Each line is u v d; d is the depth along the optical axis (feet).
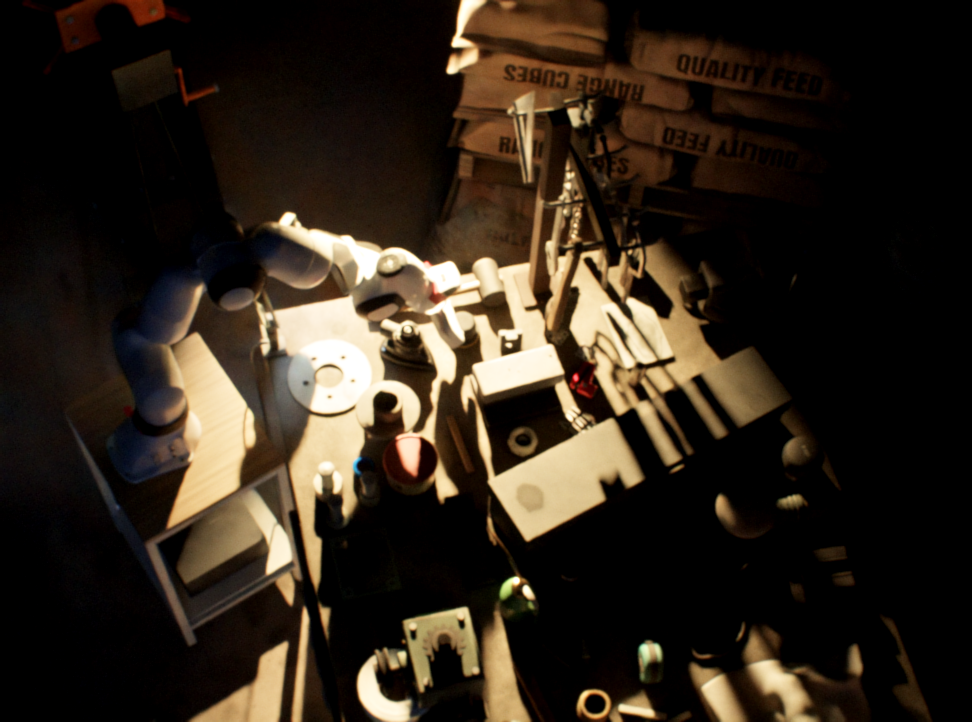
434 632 8.820
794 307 13.708
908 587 12.782
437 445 10.411
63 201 14.686
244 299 9.022
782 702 9.338
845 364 14.032
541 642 9.644
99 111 15.357
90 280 14.175
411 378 10.699
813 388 13.869
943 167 13.401
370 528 10.038
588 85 11.816
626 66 11.663
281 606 12.447
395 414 10.220
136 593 12.439
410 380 10.690
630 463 9.920
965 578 12.847
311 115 15.429
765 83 11.346
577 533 9.923
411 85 15.717
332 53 15.929
